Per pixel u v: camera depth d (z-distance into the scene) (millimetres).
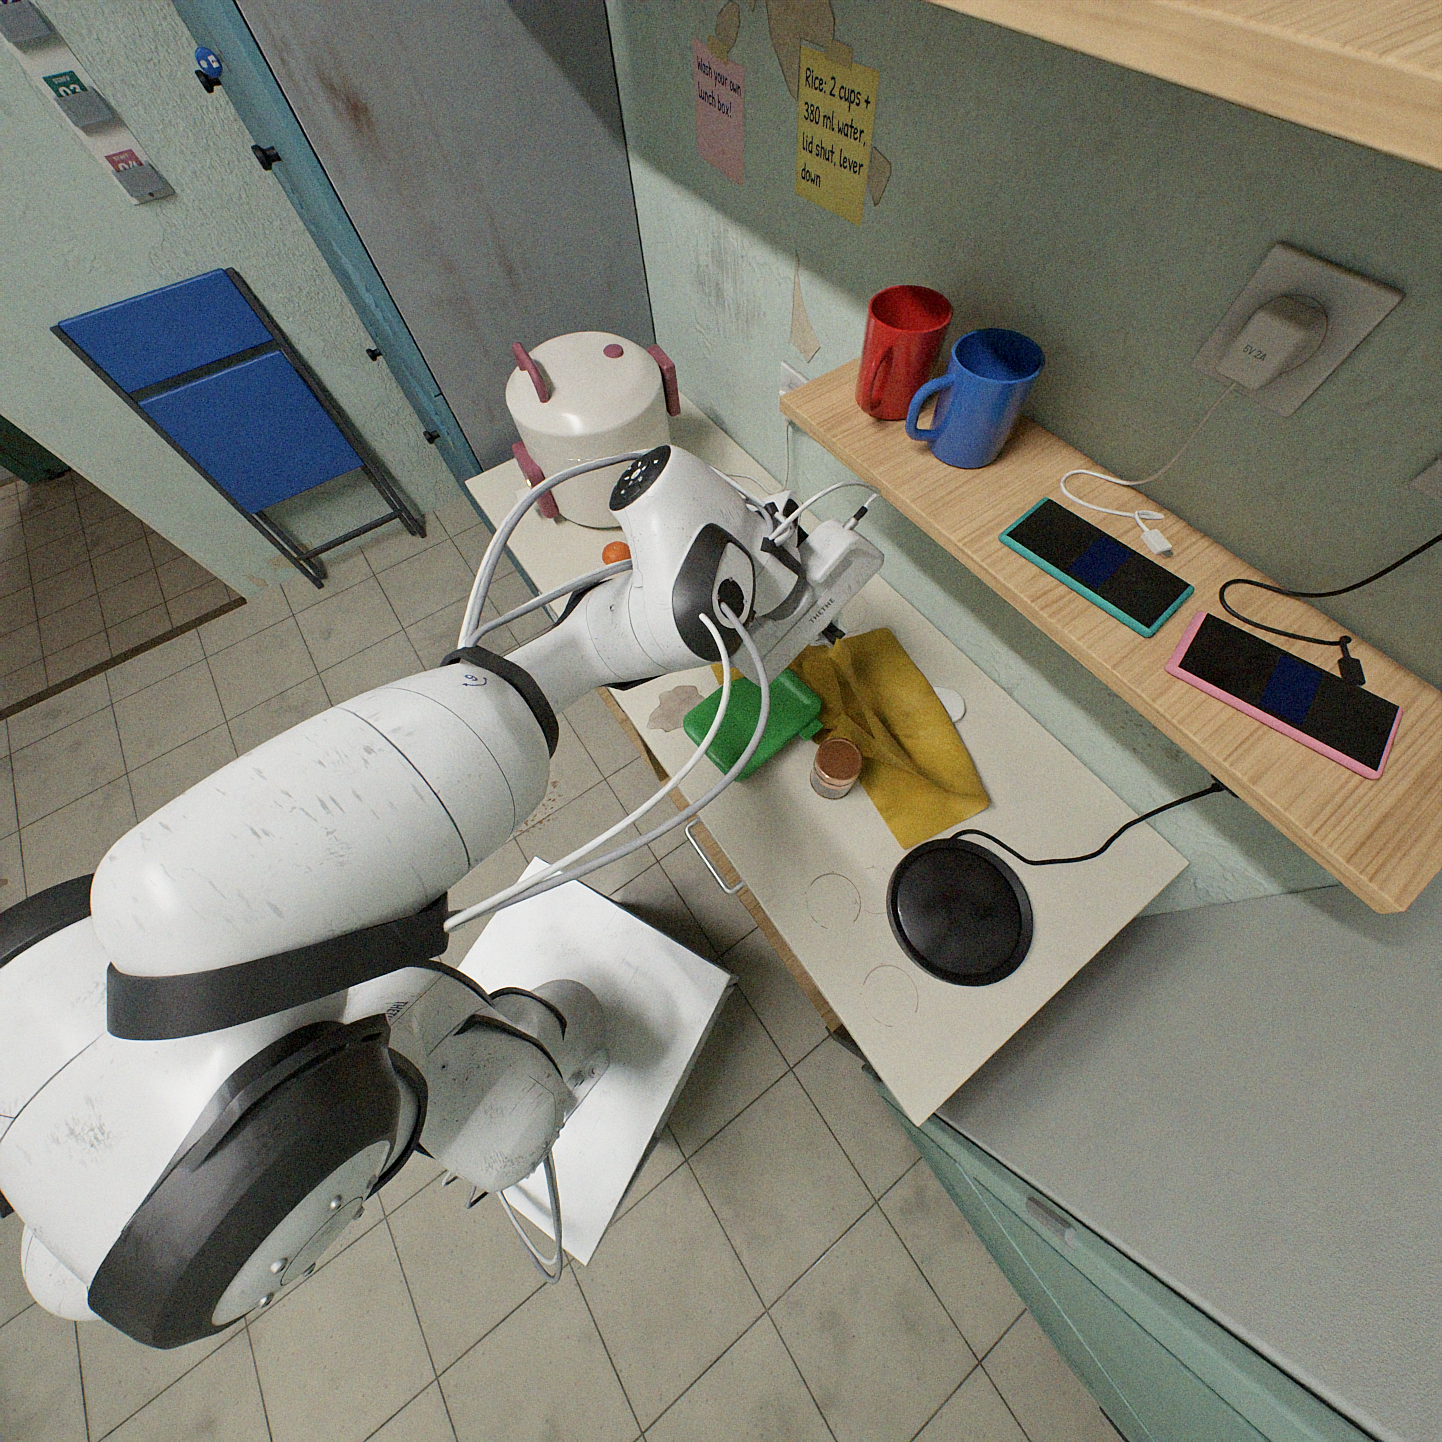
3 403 1340
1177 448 492
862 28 518
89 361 1355
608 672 493
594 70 812
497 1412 1078
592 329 1080
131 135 1174
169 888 199
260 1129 209
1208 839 694
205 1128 204
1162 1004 617
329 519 1974
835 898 726
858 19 517
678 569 421
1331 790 398
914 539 844
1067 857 740
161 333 1390
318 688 1827
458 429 1073
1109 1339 502
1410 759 407
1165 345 459
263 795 222
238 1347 1131
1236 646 443
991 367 531
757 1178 1226
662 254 987
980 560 502
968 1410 1060
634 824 1591
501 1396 1088
